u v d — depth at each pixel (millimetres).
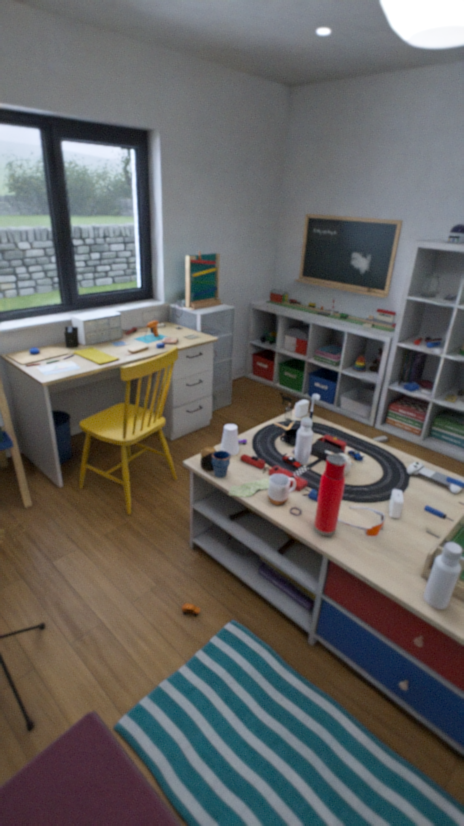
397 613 1496
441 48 2694
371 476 2056
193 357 3152
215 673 1738
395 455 2235
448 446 3377
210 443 3354
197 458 2138
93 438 3354
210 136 3385
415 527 1745
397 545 1649
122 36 2700
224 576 2190
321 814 1354
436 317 3486
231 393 4216
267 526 2084
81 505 2639
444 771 1473
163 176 3215
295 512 1799
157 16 2389
